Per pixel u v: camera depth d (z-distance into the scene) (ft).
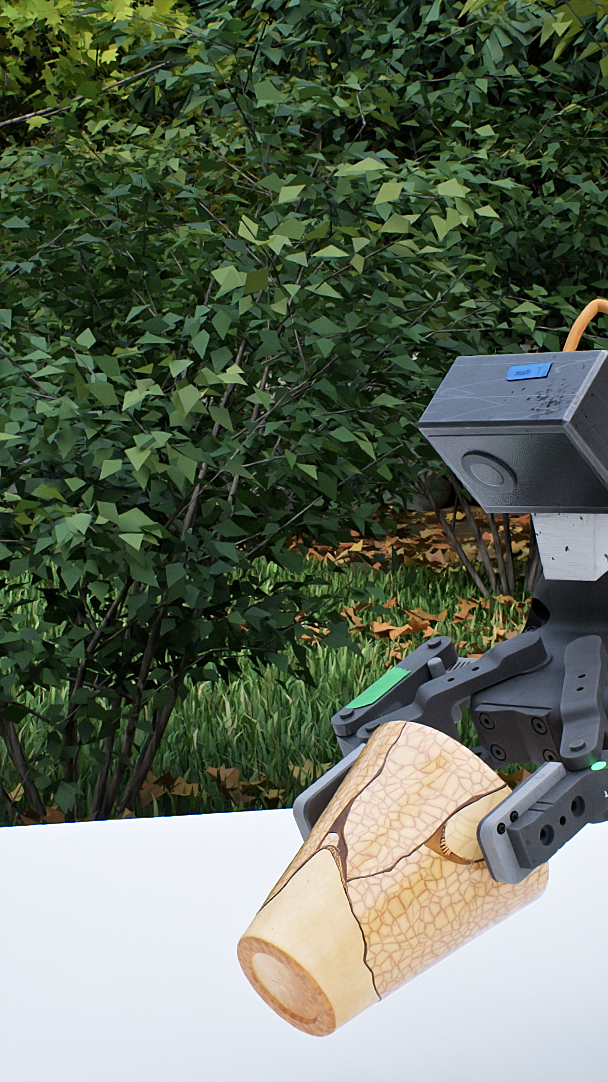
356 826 2.758
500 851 2.709
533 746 2.931
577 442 2.838
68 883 4.225
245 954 2.755
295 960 2.688
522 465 2.926
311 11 39.529
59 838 4.585
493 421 2.893
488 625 28.500
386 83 41.449
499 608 30.017
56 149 17.473
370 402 17.114
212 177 30.670
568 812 2.743
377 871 2.727
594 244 29.414
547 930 3.926
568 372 2.872
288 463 15.330
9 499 13.247
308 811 2.895
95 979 3.620
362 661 25.481
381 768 2.796
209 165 17.930
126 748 17.064
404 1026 3.393
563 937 3.882
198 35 15.716
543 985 3.604
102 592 14.383
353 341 16.618
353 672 25.465
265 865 4.373
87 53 50.758
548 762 2.782
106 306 37.120
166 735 21.149
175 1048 3.284
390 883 2.723
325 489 15.382
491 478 2.972
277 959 2.707
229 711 22.291
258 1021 3.412
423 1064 3.222
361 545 36.902
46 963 3.707
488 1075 3.177
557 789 2.751
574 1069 3.204
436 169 15.437
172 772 19.388
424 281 16.226
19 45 49.407
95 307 18.298
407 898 2.725
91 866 4.356
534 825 2.708
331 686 23.464
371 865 2.729
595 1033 3.365
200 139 48.230
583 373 2.855
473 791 2.760
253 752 20.316
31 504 13.177
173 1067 3.202
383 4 30.937
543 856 2.720
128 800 17.376
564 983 3.616
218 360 15.006
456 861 2.744
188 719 22.562
